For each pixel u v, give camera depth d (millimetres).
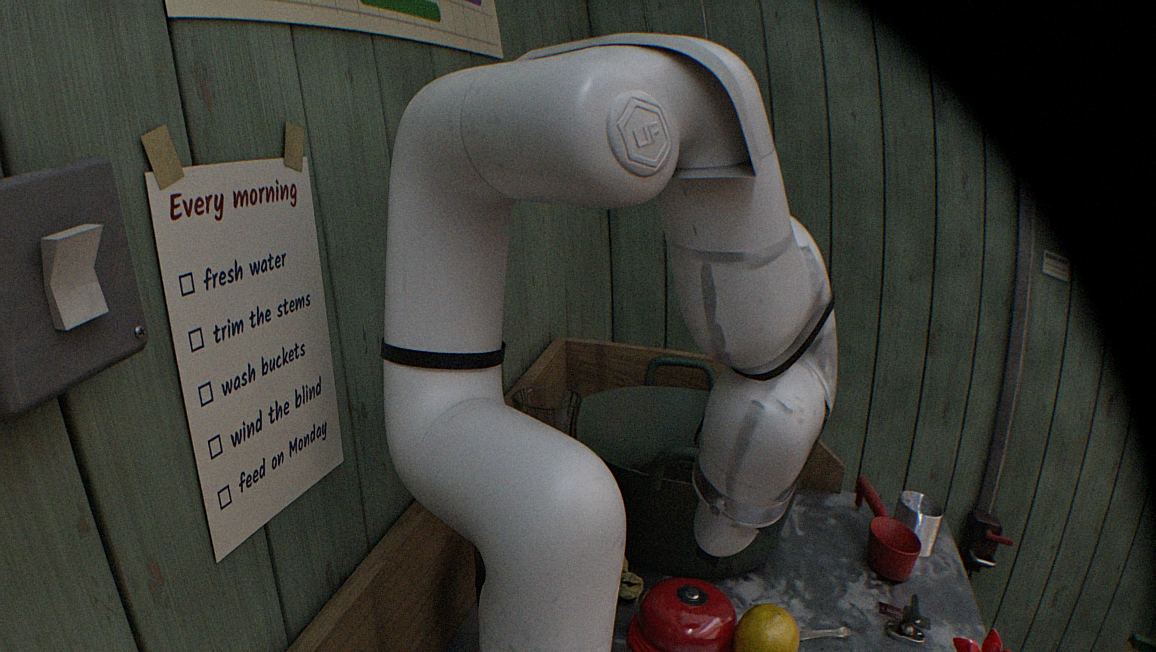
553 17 796
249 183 353
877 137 846
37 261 220
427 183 349
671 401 879
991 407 1017
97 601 338
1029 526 1084
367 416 534
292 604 494
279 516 459
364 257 481
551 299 943
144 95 272
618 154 246
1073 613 1093
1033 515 1065
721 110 251
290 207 390
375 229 486
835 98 845
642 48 236
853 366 1169
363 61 417
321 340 453
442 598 681
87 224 227
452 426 405
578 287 1085
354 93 419
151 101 277
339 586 547
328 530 516
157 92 278
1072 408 880
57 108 236
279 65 344
